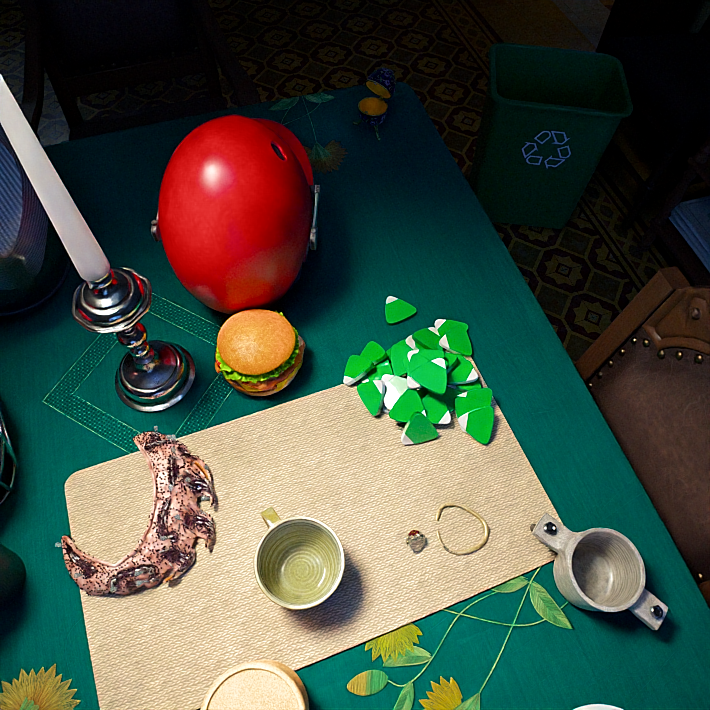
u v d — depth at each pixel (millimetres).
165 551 664
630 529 715
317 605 612
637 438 803
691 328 704
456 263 931
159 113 1535
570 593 635
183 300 883
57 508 715
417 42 2542
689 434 715
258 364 743
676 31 1966
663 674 632
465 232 965
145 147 1056
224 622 651
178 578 674
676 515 757
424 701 617
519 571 687
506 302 893
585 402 801
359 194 1005
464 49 2524
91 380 809
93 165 1031
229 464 748
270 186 704
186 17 1433
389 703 615
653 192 1830
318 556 684
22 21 2600
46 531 700
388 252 940
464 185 1012
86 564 653
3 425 743
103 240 941
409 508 724
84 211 973
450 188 1014
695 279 1725
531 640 650
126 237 945
